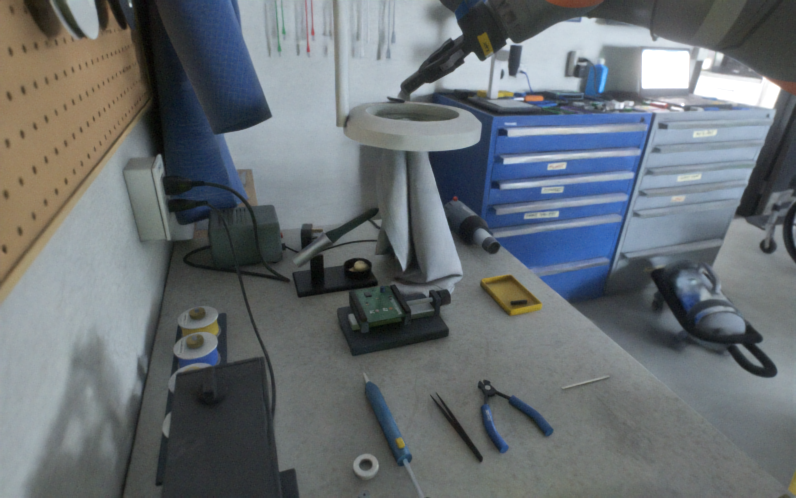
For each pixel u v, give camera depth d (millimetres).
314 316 755
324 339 703
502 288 859
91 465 403
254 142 1877
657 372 1788
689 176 2101
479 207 1771
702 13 563
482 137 1685
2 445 277
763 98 3777
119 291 549
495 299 818
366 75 1920
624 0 669
